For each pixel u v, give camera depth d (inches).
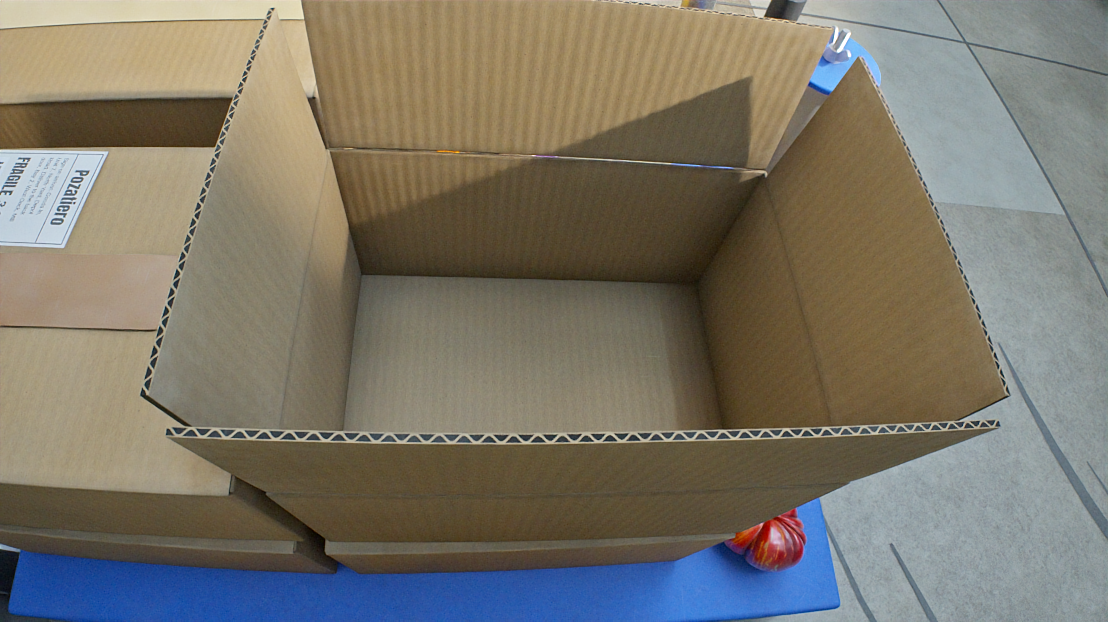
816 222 13.92
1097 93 54.73
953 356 9.86
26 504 11.96
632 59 13.27
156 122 16.10
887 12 54.97
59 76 15.35
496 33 12.59
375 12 12.01
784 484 11.55
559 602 21.22
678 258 19.84
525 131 14.77
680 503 12.65
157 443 10.99
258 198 10.67
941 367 10.10
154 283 12.57
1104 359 37.30
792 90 14.07
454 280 20.22
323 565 18.83
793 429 7.90
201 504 11.46
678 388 19.23
